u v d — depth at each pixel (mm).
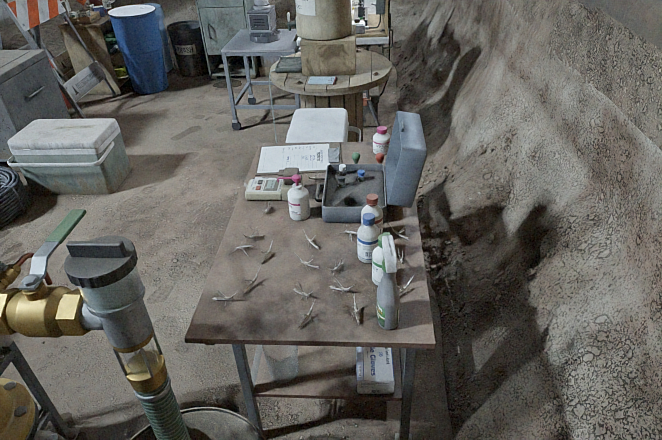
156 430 998
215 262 1419
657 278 1226
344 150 1937
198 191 3189
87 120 3239
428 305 1245
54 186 3199
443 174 2887
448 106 3337
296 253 1435
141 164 3520
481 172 2425
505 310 1856
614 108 1554
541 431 1469
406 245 1442
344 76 2779
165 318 2295
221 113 4192
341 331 1188
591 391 1334
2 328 831
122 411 1909
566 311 1543
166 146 3735
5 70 3219
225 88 4668
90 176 3133
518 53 2406
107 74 4566
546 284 1695
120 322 805
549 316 1613
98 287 738
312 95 2871
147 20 4281
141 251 2709
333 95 2660
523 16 2418
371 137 3703
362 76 2766
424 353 2065
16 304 816
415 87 4055
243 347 1508
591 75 1684
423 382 1952
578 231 1682
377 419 1831
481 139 2598
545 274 1732
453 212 2443
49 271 2609
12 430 1089
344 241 1471
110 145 3140
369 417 1839
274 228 1539
